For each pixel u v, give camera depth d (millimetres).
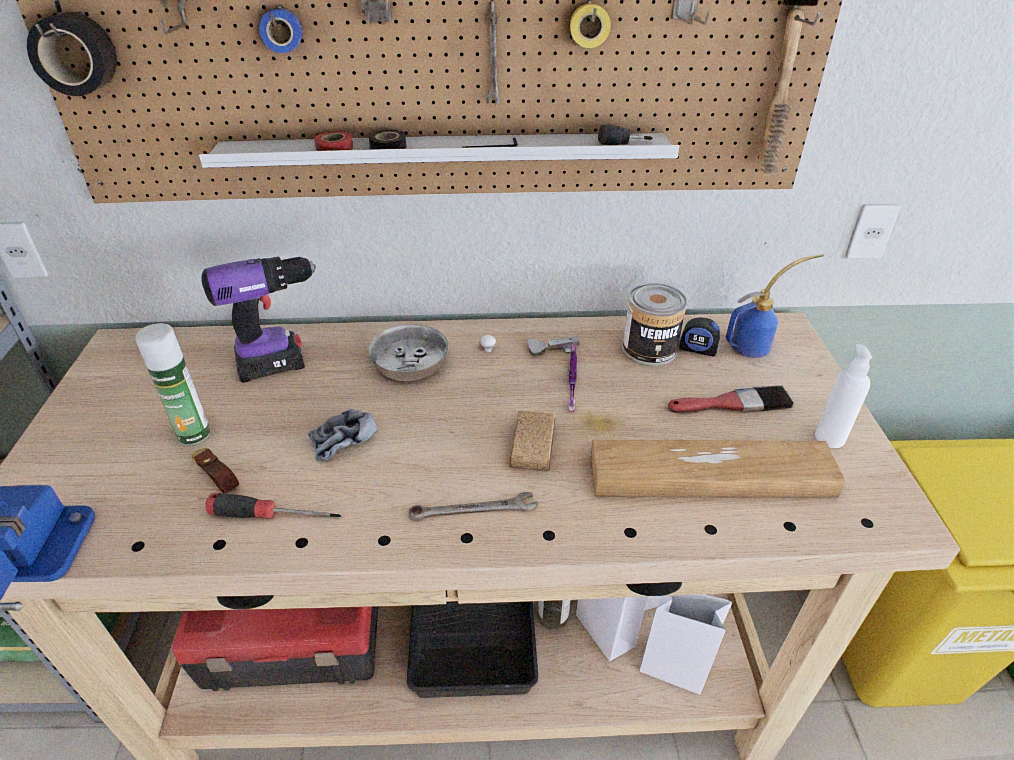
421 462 1099
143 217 1265
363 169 1201
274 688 1466
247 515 999
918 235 1352
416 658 1498
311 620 1399
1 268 1320
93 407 1204
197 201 1250
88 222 1267
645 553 960
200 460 1081
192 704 1436
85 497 1040
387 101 1128
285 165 1191
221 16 1034
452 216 1291
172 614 1876
